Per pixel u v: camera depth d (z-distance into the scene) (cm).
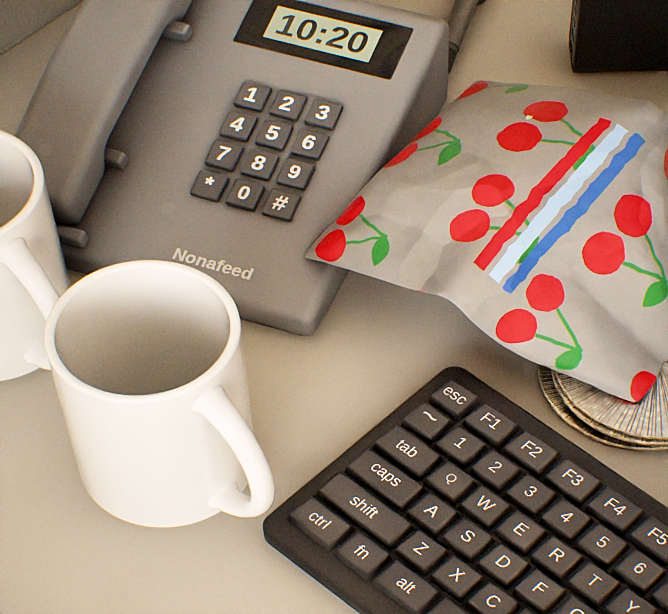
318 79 102.4
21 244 89.1
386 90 101.7
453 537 88.8
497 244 92.1
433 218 94.3
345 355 98.1
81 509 92.7
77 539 91.6
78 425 86.0
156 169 101.5
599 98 97.5
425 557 88.2
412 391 96.6
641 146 95.0
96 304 87.9
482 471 90.8
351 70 102.4
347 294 100.6
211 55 103.8
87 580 90.2
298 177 99.9
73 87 99.7
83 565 90.7
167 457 86.2
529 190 93.5
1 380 97.2
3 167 94.2
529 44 112.0
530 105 97.9
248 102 102.0
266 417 95.8
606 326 94.2
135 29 100.6
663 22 106.4
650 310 95.4
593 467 91.2
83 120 99.1
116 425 84.0
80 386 82.6
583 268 94.1
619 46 108.1
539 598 86.7
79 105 99.4
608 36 107.4
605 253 94.3
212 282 86.1
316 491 91.3
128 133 102.6
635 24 106.6
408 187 96.0
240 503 89.1
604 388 94.1
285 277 98.2
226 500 90.1
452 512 89.6
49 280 89.5
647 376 94.6
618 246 94.4
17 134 99.7
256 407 96.2
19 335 94.7
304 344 98.6
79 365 89.7
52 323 84.8
